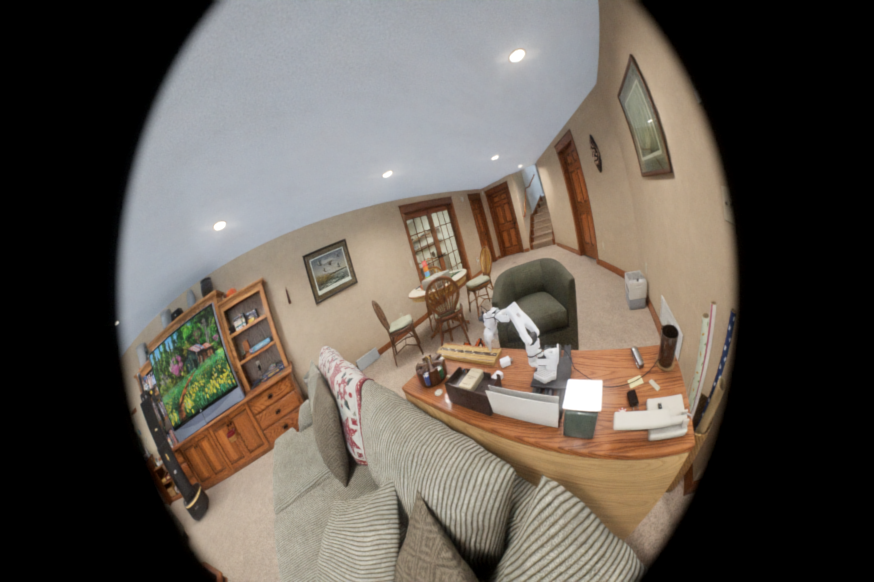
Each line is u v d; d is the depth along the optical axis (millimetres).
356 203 3129
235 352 1632
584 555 60
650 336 880
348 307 3193
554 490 164
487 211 6803
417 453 396
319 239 2902
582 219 3126
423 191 4322
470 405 648
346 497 652
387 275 3784
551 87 1358
